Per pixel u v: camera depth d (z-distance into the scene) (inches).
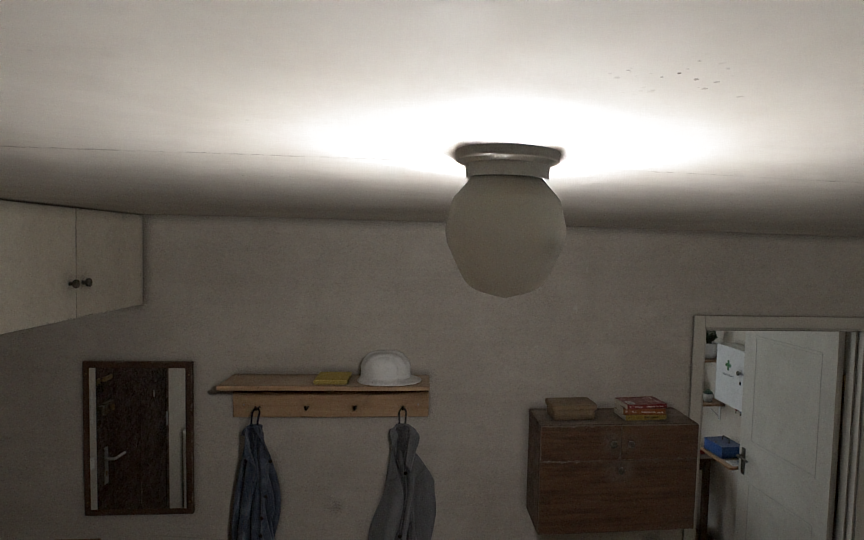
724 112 18.49
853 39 11.85
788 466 142.23
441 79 15.79
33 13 11.52
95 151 29.86
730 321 117.27
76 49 13.71
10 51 13.92
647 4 10.56
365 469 110.47
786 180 34.56
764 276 118.10
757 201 48.70
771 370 149.78
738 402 167.55
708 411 197.34
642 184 39.19
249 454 101.35
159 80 16.33
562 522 103.79
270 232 106.03
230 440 107.17
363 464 110.38
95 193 57.71
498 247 25.34
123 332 103.86
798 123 19.62
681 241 115.55
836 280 120.11
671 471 105.77
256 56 14.09
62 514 104.25
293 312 107.30
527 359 113.08
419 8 11.04
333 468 109.73
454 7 10.96
